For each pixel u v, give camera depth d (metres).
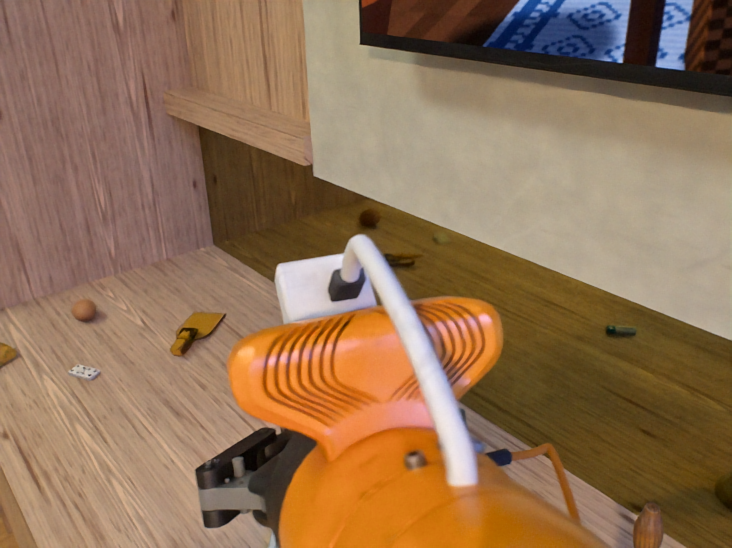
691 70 0.497
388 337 0.213
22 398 1.066
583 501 0.836
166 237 1.514
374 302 0.270
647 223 0.633
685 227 0.605
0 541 1.486
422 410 0.216
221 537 0.803
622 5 0.524
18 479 0.902
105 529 0.820
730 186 0.563
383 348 0.212
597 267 0.692
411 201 0.895
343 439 0.209
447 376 0.219
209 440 0.962
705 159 0.573
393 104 0.868
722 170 0.565
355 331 0.211
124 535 0.810
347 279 0.250
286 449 0.251
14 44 1.206
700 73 0.493
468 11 0.645
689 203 0.595
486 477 0.172
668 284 0.634
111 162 1.382
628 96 0.612
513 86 0.710
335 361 0.208
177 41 1.387
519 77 0.700
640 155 0.619
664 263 0.631
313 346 0.209
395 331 0.213
